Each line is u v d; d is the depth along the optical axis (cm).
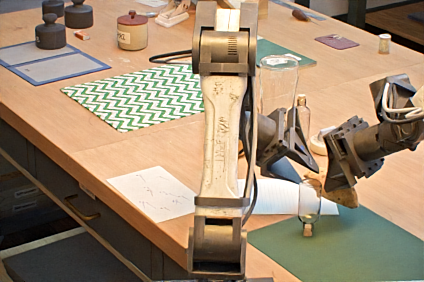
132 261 198.9
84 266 292.8
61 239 306.7
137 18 260.7
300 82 241.7
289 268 164.8
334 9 534.8
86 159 201.4
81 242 305.2
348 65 252.9
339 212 182.5
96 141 209.4
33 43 264.3
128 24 256.9
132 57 256.3
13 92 233.6
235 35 139.5
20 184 333.6
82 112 223.3
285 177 177.1
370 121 220.7
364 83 241.6
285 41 269.2
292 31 277.0
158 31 275.5
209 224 139.2
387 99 156.8
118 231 201.2
